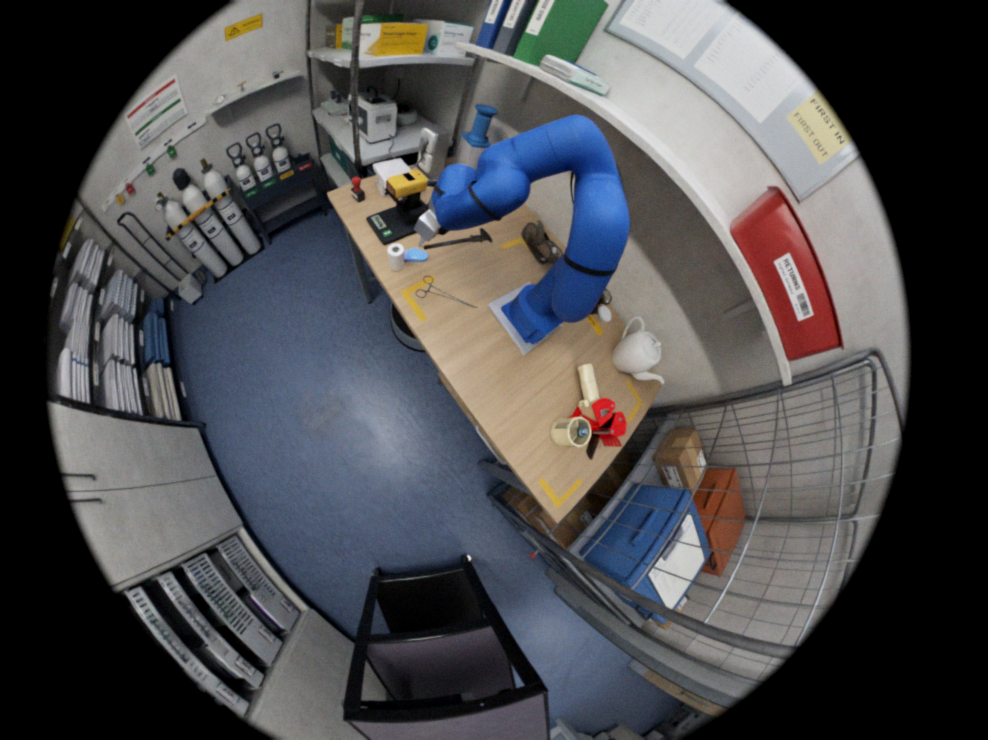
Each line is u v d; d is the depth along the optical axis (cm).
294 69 49.0
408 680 39.5
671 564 37.6
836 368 16.6
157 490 35.1
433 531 121.1
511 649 42.6
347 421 127.0
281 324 129.5
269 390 117.4
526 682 27.4
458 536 123.5
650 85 27.7
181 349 98.8
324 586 90.9
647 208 54.5
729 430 61.0
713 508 50.6
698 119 25.5
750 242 24.0
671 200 47.0
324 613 82.6
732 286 44.2
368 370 138.2
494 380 64.9
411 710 16.9
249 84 38.1
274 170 97.7
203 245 90.8
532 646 103.1
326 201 161.7
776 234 18.3
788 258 18.0
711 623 28.2
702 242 46.2
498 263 76.3
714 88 15.4
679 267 56.5
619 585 32.3
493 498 112.9
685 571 37.9
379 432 130.3
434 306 66.4
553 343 73.0
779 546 29.2
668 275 61.1
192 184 59.6
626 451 122.1
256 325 123.9
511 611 112.5
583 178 27.5
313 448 117.0
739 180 27.4
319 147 106.0
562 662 98.7
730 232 27.6
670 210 49.1
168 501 38.6
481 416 61.4
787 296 21.0
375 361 140.7
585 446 66.4
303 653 40.6
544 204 83.9
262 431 109.6
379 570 103.2
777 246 19.2
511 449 60.9
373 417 131.7
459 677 44.6
